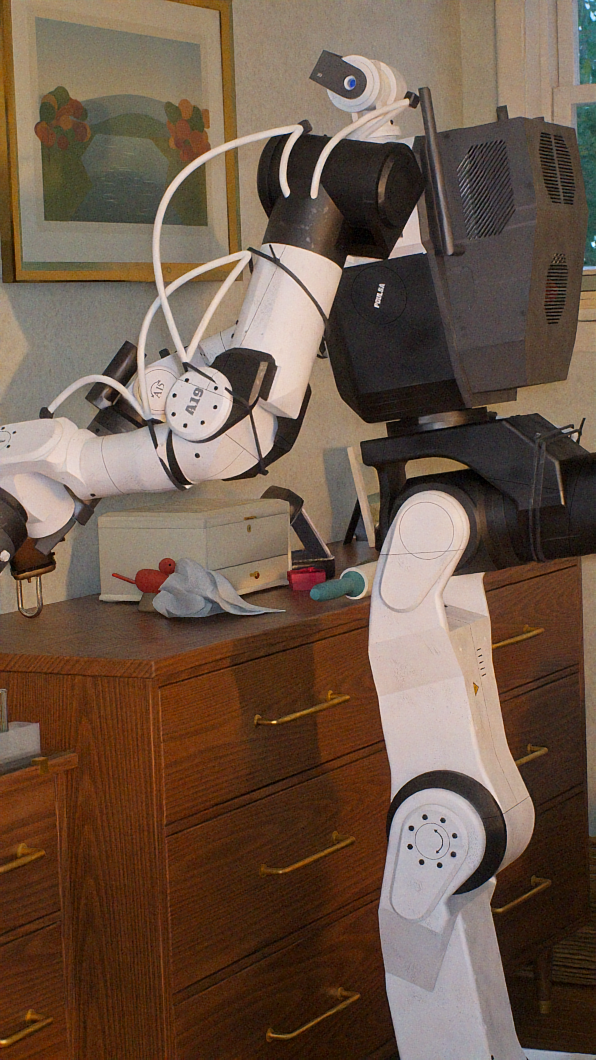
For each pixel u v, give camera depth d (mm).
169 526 3261
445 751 2591
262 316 2338
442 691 2586
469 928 2622
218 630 2975
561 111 4563
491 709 2638
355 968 3223
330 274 2357
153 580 3195
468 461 2532
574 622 3922
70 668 2792
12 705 2851
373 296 2499
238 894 2936
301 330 2338
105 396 2972
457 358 2484
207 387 2321
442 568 2534
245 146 3830
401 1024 2647
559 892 3876
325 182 2350
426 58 4431
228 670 2908
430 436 2547
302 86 3999
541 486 2501
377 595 2575
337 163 2346
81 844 2820
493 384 2498
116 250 3458
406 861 2570
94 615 3181
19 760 2577
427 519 2532
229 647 2886
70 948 2627
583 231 2608
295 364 2335
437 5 4472
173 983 2801
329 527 4104
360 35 4189
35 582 3317
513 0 4493
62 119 3330
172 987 2801
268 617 3087
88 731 2798
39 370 3320
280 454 2401
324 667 3133
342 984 3189
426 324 2486
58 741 2821
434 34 4461
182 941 2818
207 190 3686
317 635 3114
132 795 2775
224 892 2905
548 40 4553
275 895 3020
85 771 2806
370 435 4241
